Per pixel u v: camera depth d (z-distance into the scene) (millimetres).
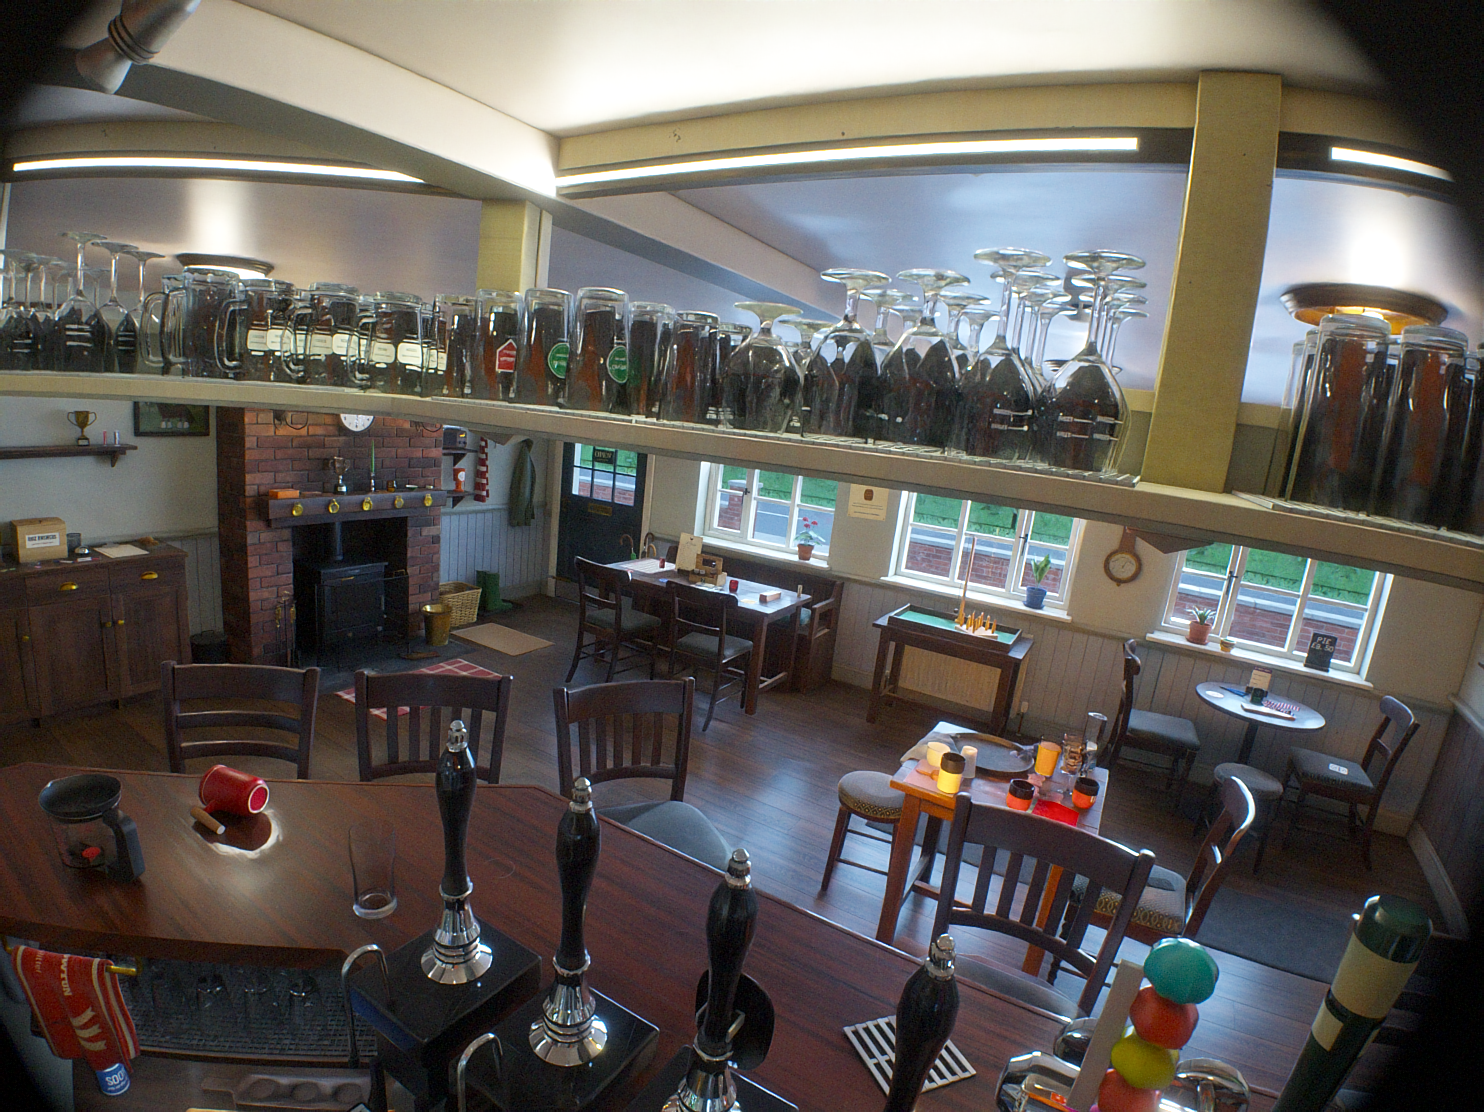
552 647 5833
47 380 918
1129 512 556
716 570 5261
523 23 787
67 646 3607
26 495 3620
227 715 2041
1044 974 2696
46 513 3729
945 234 1524
